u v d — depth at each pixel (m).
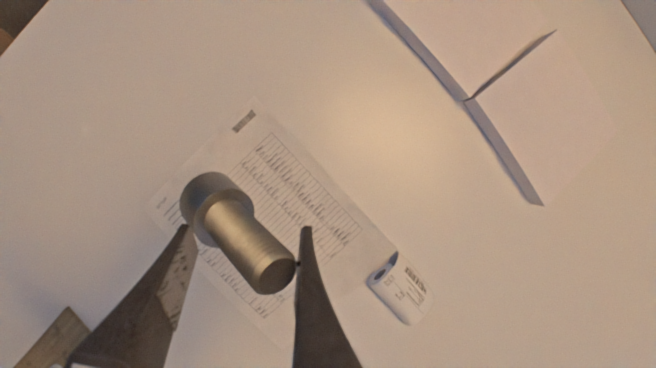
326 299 0.122
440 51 0.462
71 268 0.496
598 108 0.477
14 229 0.487
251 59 0.491
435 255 0.519
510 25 0.464
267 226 0.505
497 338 0.534
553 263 0.530
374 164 0.507
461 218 0.518
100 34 0.477
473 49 0.463
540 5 0.504
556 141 0.477
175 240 0.149
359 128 0.503
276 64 0.493
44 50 0.472
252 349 0.516
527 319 0.534
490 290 0.527
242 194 0.170
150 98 0.487
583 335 0.544
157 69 0.485
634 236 0.537
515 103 0.471
